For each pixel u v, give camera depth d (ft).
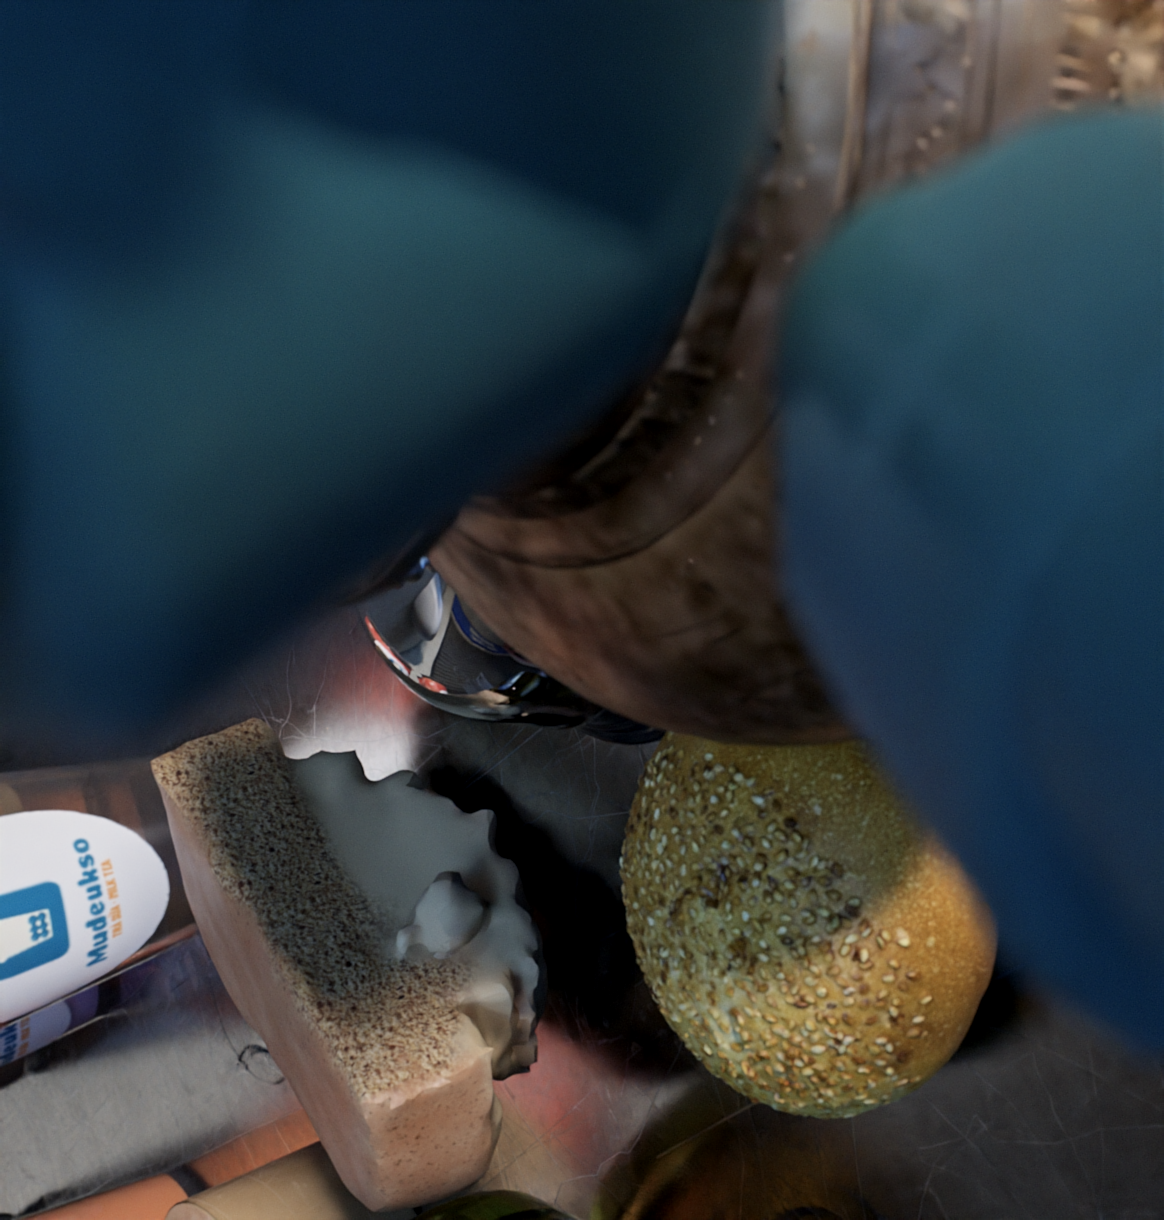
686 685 0.561
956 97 0.405
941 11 0.400
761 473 0.475
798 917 0.787
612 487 0.507
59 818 1.538
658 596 0.532
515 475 0.495
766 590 0.503
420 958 1.082
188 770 1.224
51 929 1.506
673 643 0.546
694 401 0.470
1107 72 0.393
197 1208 1.415
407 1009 1.048
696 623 0.531
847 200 0.424
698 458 0.483
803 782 0.796
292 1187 1.429
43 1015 1.896
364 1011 1.046
